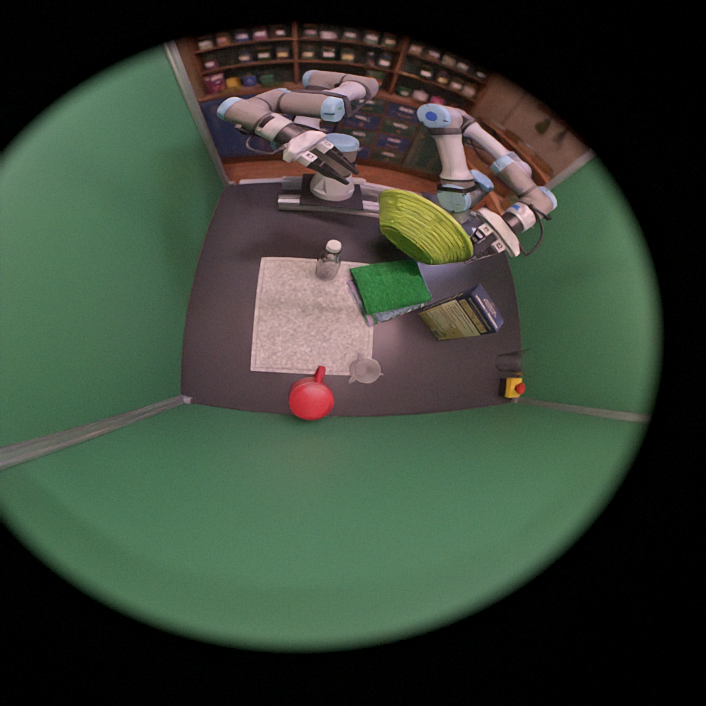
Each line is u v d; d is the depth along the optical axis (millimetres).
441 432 332
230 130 982
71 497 67
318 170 282
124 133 122
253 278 526
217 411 455
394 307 473
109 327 258
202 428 335
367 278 472
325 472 220
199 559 63
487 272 525
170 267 410
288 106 188
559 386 305
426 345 503
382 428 390
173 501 125
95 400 221
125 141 137
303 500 159
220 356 506
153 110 128
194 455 229
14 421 75
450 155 242
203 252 537
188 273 496
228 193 562
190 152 313
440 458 227
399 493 160
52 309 146
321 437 346
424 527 97
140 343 342
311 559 77
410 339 505
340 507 146
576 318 259
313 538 102
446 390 489
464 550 52
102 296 235
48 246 117
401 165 1301
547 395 346
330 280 519
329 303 513
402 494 157
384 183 1412
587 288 204
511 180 176
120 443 202
